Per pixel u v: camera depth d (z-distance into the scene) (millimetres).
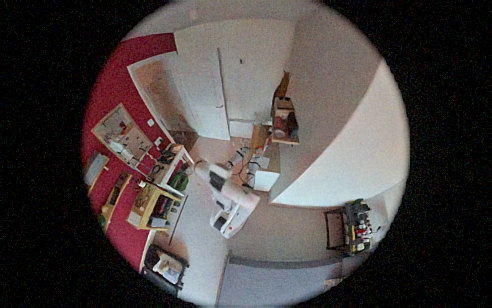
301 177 755
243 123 2342
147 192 1092
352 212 987
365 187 768
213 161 2320
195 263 1099
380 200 825
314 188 898
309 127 689
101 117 580
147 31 614
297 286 618
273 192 1547
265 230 1463
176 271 905
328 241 1196
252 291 628
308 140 688
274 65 1418
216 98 1847
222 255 1217
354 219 923
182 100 2179
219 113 2113
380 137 332
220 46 1296
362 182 693
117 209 756
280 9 570
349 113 329
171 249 1183
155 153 1414
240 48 1297
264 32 1076
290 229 1449
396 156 373
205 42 1253
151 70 1618
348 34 230
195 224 1496
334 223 1414
